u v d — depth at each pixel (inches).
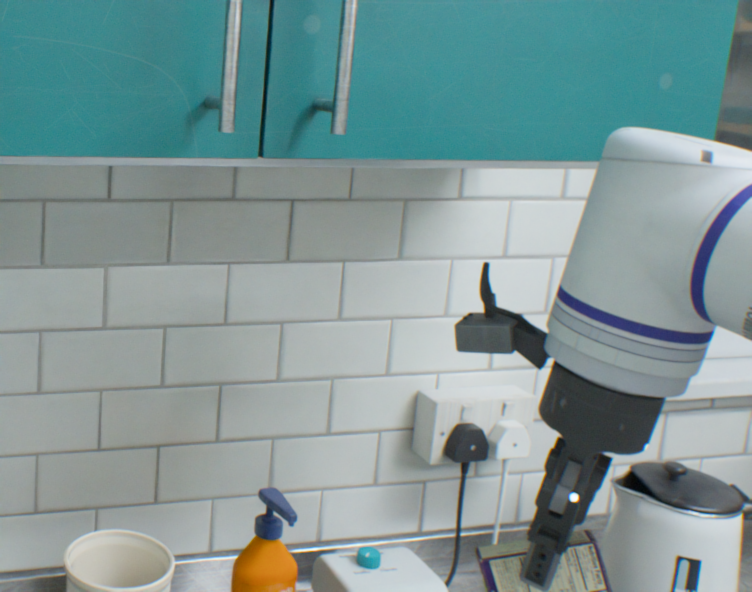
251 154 29.18
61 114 27.49
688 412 51.84
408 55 29.73
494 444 45.87
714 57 32.51
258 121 29.00
